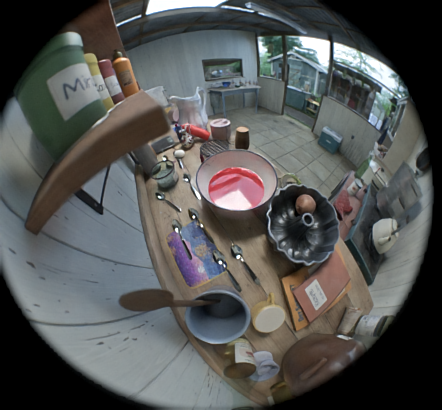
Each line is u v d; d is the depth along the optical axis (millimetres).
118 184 347
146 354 65
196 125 715
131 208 374
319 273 236
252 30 1243
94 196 205
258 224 406
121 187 362
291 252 322
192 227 432
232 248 364
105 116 90
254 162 475
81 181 58
